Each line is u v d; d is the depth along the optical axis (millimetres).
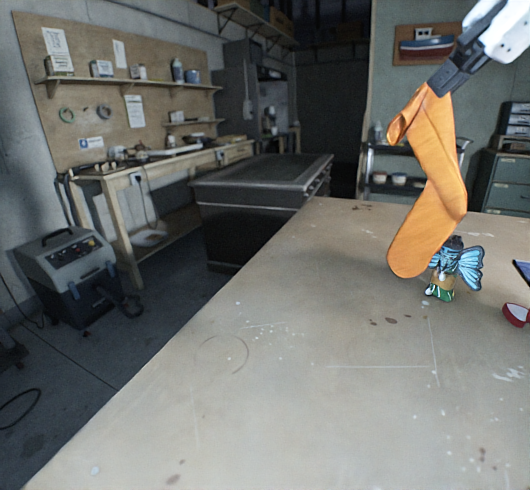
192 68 2733
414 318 446
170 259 2349
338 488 237
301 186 1471
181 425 304
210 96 3088
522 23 210
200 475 254
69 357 1363
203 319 478
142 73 2016
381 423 292
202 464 264
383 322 444
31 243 1413
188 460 267
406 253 454
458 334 404
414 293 508
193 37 2680
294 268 621
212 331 449
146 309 1730
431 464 246
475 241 689
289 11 4828
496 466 233
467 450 252
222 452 275
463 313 446
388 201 2829
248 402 329
